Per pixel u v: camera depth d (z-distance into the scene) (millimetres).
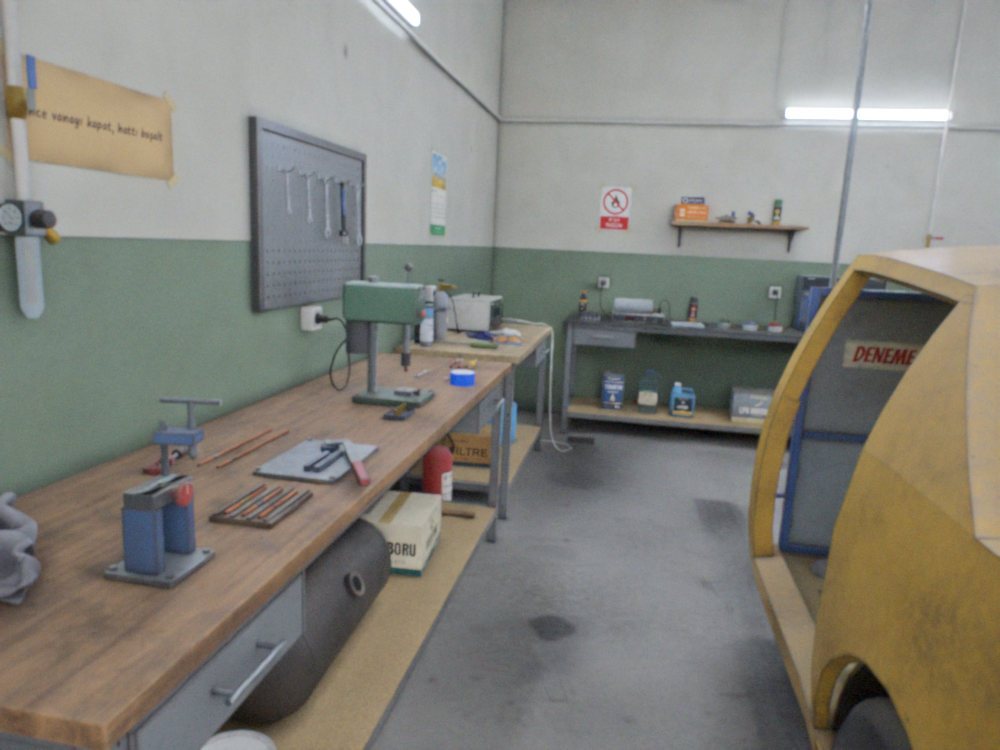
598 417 5363
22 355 1422
